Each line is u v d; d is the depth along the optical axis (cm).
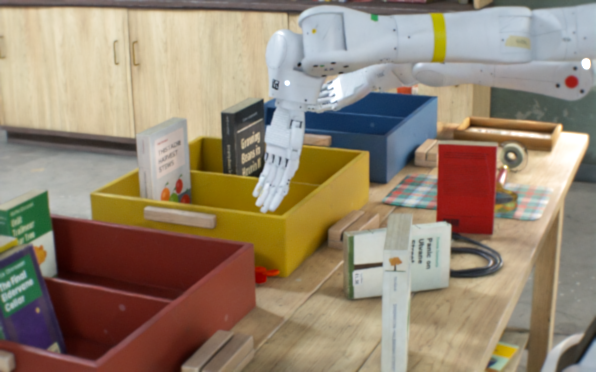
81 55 503.4
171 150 180.6
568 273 350.4
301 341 141.9
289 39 154.0
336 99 213.7
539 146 237.1
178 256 156.1
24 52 519.5
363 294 155.4
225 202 191.0
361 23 151.0
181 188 185.7
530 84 200.3
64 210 430.4
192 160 210.4
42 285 131.5
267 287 161.2
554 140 238.5
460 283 160.9
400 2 444.7
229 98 475.4
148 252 158.3
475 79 203.2
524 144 238.5
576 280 344.0
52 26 507.0
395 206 199.7
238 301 147.5
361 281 154.6
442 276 157.8
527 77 199.7
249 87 469.3
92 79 504.9
